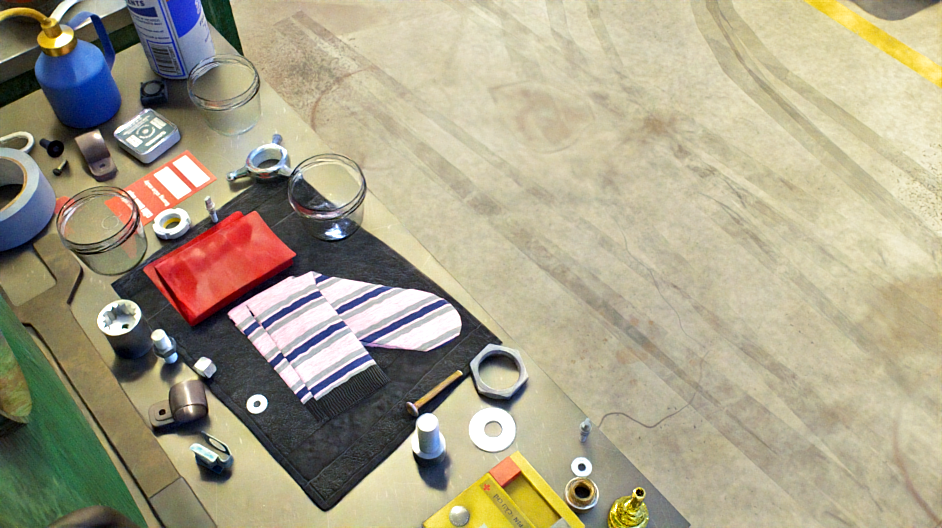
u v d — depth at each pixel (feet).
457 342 2.914
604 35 7.963
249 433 2.743
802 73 7.685
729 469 5.628
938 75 7.671
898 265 6.529
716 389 5.950
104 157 3.338
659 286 6.422
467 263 6.537
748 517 5.451
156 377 2.854
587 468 2.673
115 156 3.394
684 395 5.924
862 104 7.472
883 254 6.586
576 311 6.300
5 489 1.288
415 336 2.908
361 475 2.651
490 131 7.292
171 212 3.185
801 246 6.627
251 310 2.938
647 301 6.348
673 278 6.462
